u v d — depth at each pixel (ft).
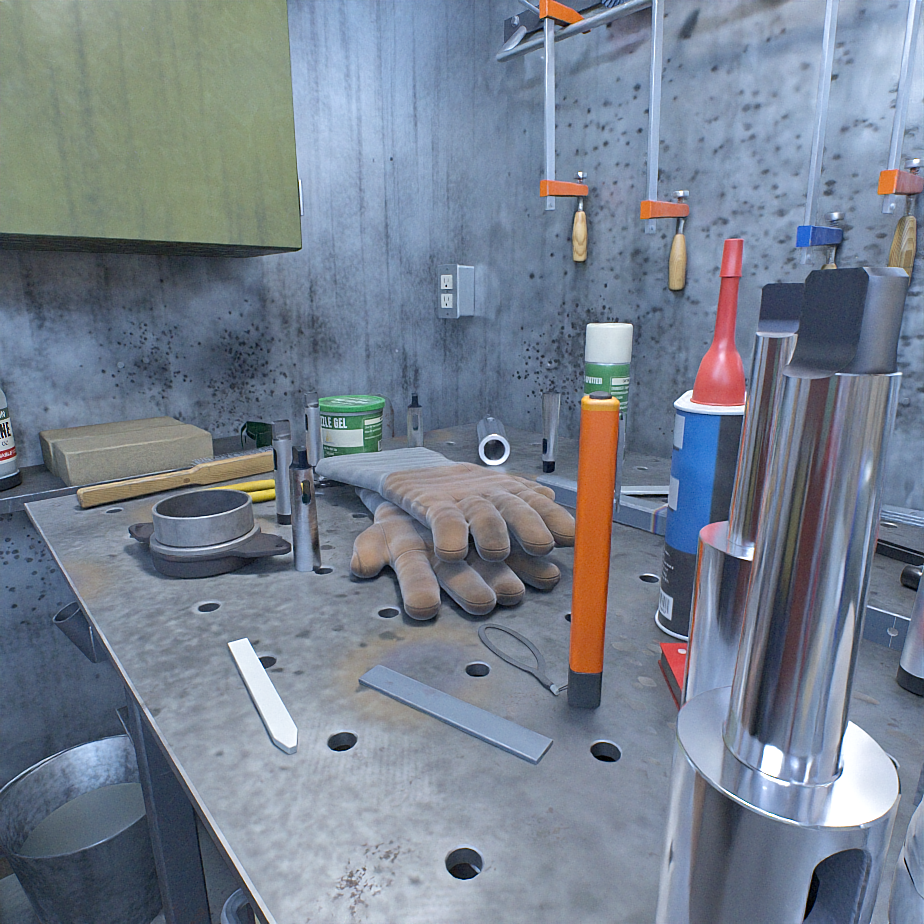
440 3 4.128
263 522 2.186
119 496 2.378
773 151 2.758
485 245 4.207
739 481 0.824
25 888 3.380
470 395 4.589
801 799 0.410
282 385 4.675
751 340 2.979
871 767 0.438
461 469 2.119
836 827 0.388
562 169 3.626
